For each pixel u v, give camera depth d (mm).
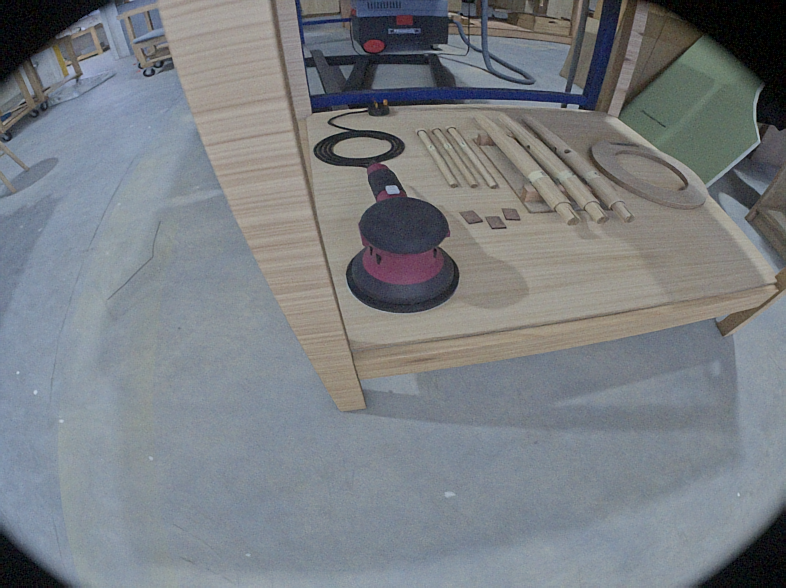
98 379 744
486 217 651
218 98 153
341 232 637
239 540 553
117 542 520
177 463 641
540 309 542
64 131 1689
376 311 545
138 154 1321
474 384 736
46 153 1514
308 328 386
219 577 499
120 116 1663
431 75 1681
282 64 150
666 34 833
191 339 805
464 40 2057
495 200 681
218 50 126
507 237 625
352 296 561
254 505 598
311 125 874
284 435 682
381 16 1747
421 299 530
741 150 832
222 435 680
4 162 1588
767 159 1348
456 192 695
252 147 186
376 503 604
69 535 509
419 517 586
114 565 483
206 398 725
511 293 559
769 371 698
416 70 1762
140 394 726
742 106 773
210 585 485
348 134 824
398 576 514
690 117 980
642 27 623
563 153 705
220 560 523
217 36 118
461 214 655
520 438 667
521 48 2270
